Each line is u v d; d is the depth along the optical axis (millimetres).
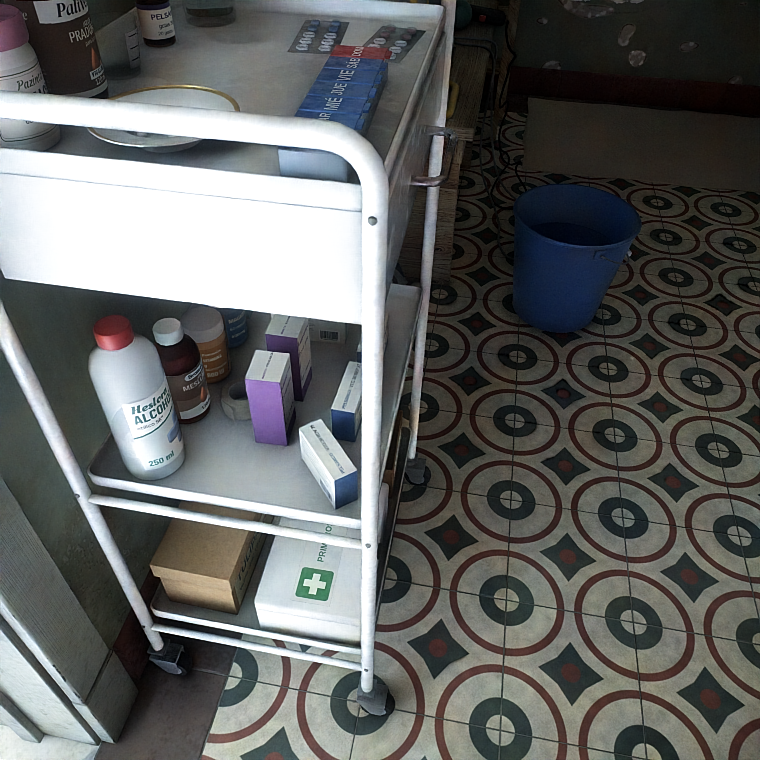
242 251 444
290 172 435
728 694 962
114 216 444
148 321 869
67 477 646
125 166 411
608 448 1297
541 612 1049
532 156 2214
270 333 706
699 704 951
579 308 1487
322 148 362
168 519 1024
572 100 2577
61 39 456
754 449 1301
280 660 987
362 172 366
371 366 467
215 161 444
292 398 721
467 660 992
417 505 1193
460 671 980
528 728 925
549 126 2393
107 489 824
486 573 1097
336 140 356
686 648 1010
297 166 441
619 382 1433
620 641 1017
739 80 2451
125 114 369
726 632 1030
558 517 1179
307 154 454
